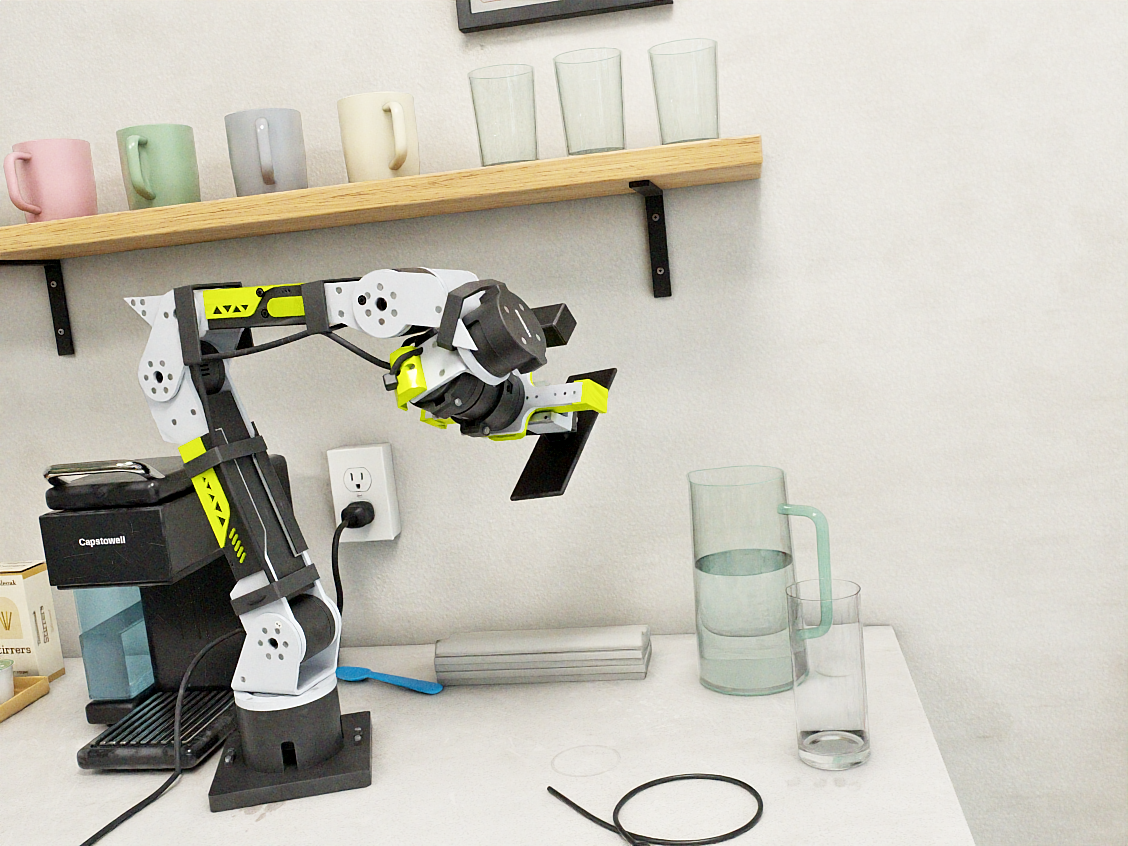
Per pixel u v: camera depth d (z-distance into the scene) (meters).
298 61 1.265
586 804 0.896
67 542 1.021
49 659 1.338
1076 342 1.167
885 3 1.150
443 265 1.272
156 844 0.900
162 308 0.957
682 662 1.193
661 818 0.861
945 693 1.247
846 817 0.833
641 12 1.193
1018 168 1.152
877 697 1.048
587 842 0.836
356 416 1.317
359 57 1.252
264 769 0.981
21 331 1.376
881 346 1.202
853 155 1.178
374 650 1.337
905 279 1.187
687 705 1.076
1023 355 1.178
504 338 0.840
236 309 0.927
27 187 1.192
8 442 1.402
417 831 0.879
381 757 1.027
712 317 1.228
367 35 1.247
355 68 1.255
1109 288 1.154
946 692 1.246
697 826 0.843
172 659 1.174
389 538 1.293
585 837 0.844
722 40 1.183
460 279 0.914
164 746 1.033
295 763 0.995
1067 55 1.127
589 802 0.899
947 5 1.140
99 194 1.331
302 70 1.266
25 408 1.391
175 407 0.975
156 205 1.173
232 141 1.151
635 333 1.246
